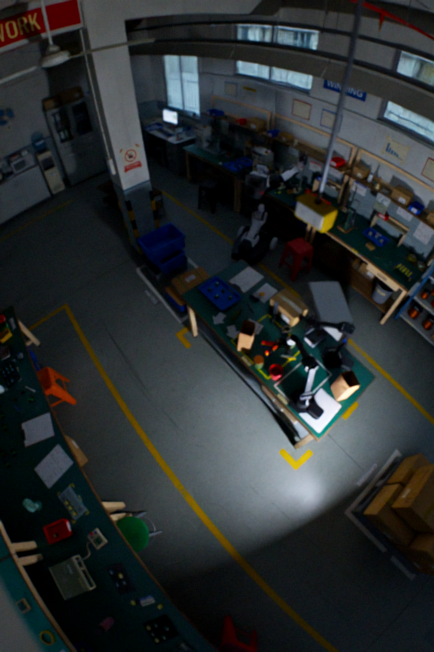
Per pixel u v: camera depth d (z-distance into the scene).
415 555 1.728
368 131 2.701
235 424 2.826
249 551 2.169
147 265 3.727
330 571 2.028
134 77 4.734
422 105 1.435
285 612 1.837
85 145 4.919
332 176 3.527
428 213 2.703
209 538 2.235
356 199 3.451
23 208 4.861
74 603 1.329
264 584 1.996
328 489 2.457
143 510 2.356
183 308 3.434
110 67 1.903
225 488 2.488
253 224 3.835
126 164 2.815
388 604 1.772
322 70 1.823
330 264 3.862
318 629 1.716
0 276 3.992
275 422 2.834
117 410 2.884
